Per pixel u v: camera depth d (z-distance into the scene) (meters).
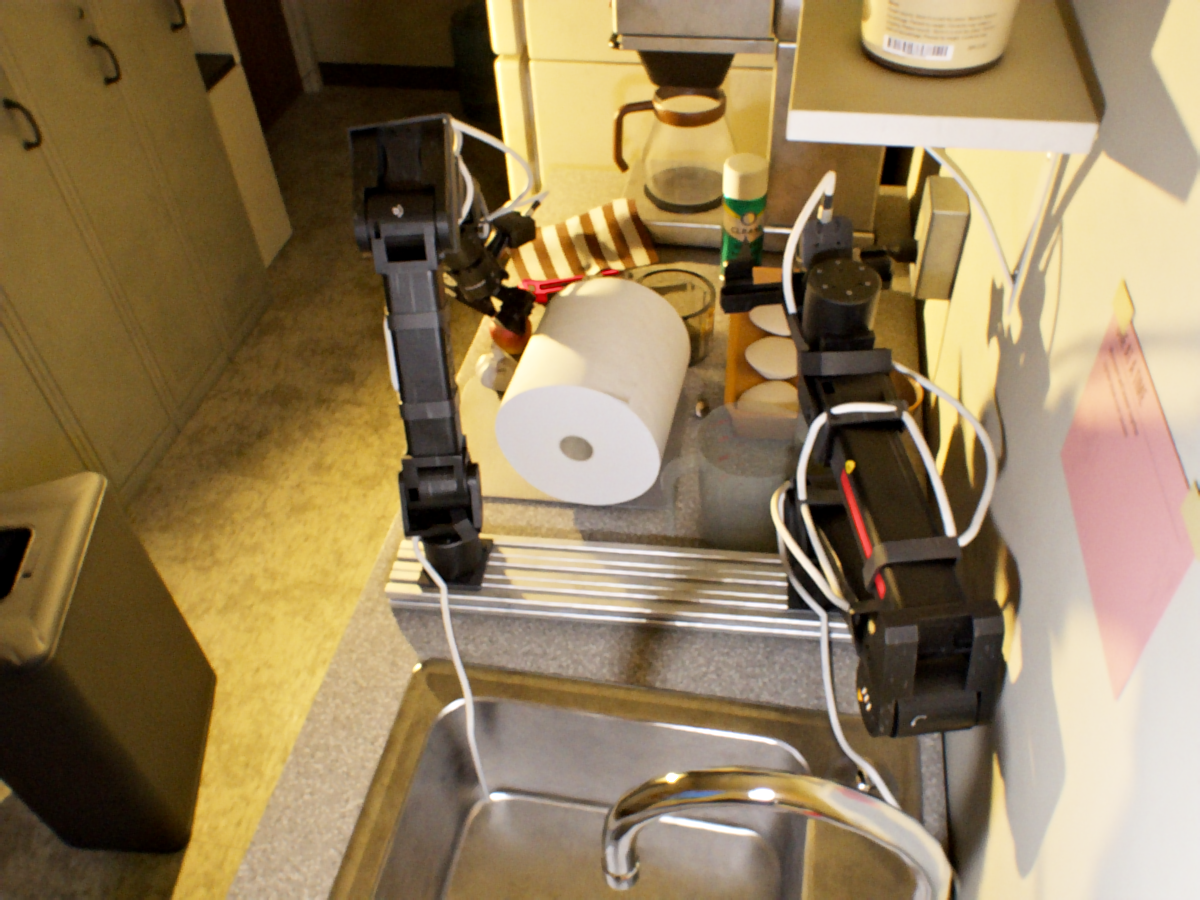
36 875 1.809
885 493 0.769
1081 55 0.726
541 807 1.088
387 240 0.892
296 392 2.758
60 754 1.568
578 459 1.124
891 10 0.675
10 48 1.945
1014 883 0.685
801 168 1.428
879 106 0.666
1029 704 0.692
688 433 1.258
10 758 1.588
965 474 0.990
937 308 1.271
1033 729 0.677
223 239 2.745
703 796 0.546
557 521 1.160
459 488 0.990
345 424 2.655
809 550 0.951
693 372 1.344
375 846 0.887
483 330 1.429
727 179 1.374
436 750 0.988
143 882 1.792
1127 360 0.564
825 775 0.914
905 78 0.695
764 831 1.046
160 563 2.331
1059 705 0.627
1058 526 0.667
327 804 0.920
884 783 0.903
